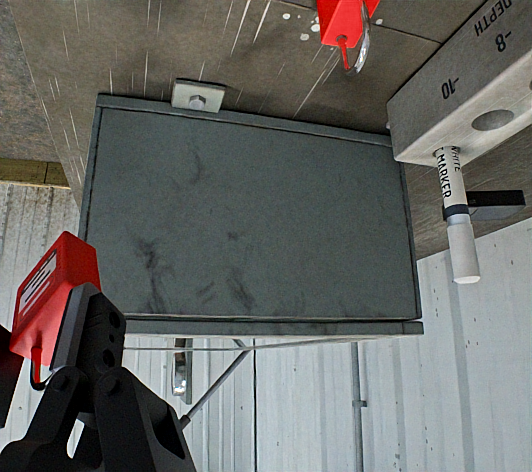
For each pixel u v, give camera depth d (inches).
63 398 4.16
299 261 12.66
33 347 6.16
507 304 27.47
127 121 12.44
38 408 4.18
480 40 9.04
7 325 77.89
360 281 13.04
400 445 37.06
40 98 12.62
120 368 4.17
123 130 12.32
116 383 3.97
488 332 28.93
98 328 5.06
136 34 10.18
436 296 35.18
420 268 37.65
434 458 33.02
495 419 27.25
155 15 9.58
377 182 14.34
